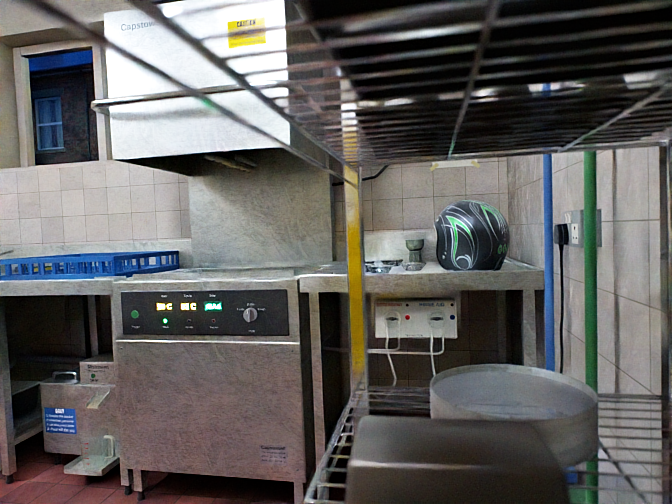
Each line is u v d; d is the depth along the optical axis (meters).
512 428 0.397
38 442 2.395
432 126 0.492
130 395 1.763
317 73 2.067
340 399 2.287
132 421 1.767
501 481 0.331
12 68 2.811
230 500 1.802
